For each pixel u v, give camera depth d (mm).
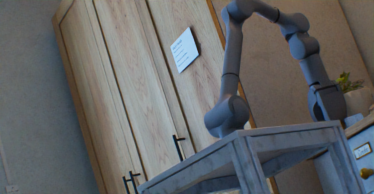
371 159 1887
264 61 2285
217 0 2299
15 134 3244
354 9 2529
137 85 2777
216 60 2271
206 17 2288
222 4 2302
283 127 1599
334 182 2028
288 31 2083
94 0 3023
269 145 1545
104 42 2972
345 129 1945
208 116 1788
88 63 3157
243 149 1483
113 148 3043
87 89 3203
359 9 2507
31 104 3342
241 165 1494
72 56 3307
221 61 2248
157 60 2599
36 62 3443
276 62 2306
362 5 2491
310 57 2050
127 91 2858
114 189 3091
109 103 3000
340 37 2494
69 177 3282
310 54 2066
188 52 2407
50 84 3430
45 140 3302
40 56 3466
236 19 1957
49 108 3377
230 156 1510
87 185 3307
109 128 3052
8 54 3390
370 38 2480
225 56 1871
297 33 2064
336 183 2021
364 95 2086
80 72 3248
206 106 2371
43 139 3299
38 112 3342
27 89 3363
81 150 3366
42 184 3207
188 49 2405
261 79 2249
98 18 3007
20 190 3147
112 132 3031
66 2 3274
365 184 1918
